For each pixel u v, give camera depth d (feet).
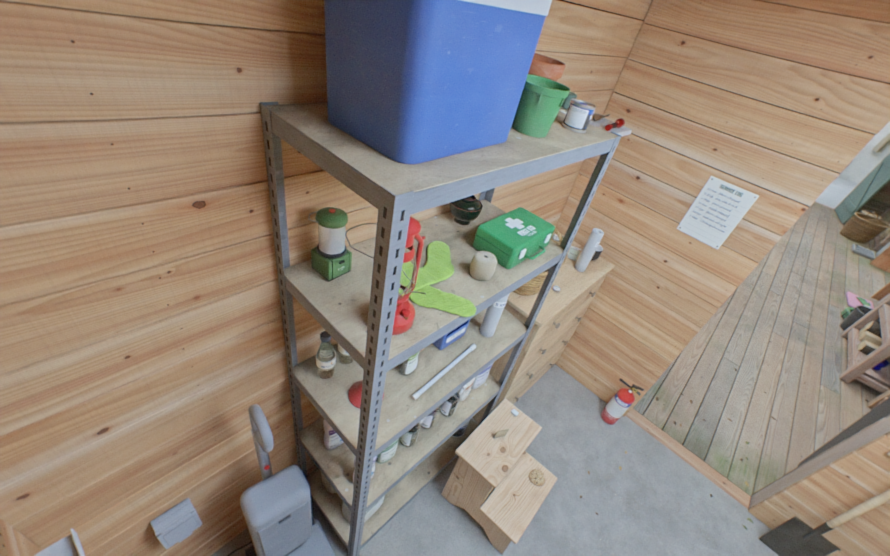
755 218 5.820
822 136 5.070
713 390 9.971
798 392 10.617
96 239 2.336
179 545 4.699
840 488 6.413
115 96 2.048
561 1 4.331
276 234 3.145
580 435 8.109
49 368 2.551
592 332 8.480
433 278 3.743
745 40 5.217
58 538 3.390
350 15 2.059
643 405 9.098
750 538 7.197
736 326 12.501
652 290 7.255
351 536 5.125
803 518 6.963
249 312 3.481
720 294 6.510
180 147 2.379
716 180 5.955
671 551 6.710
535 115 3.128
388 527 6.082
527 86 3.023
